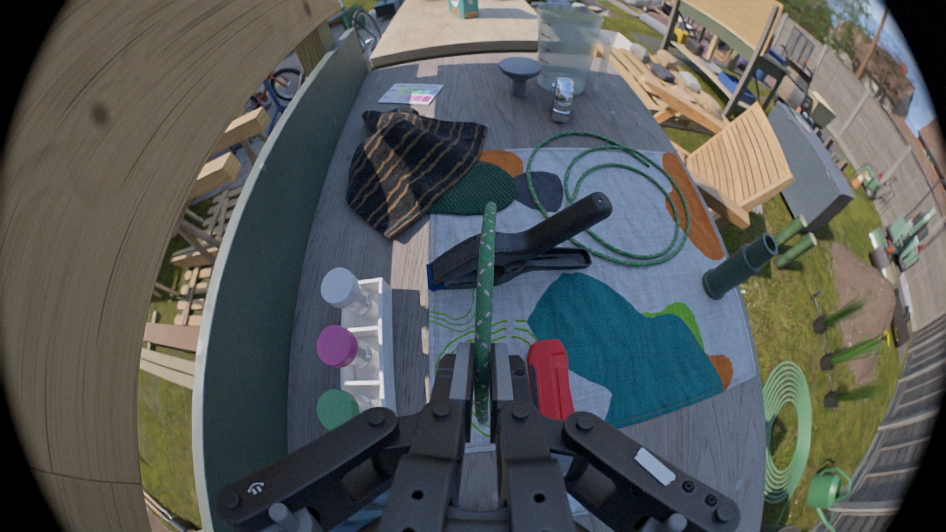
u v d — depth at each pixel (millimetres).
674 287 273
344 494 54
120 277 79
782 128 1134
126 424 59
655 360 242
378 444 63
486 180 344
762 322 1015
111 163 62
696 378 227
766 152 609
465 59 513
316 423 237
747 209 688
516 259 240
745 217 684
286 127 270
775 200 1361
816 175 903
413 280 299
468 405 82
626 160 357
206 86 138
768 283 1102
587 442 61
